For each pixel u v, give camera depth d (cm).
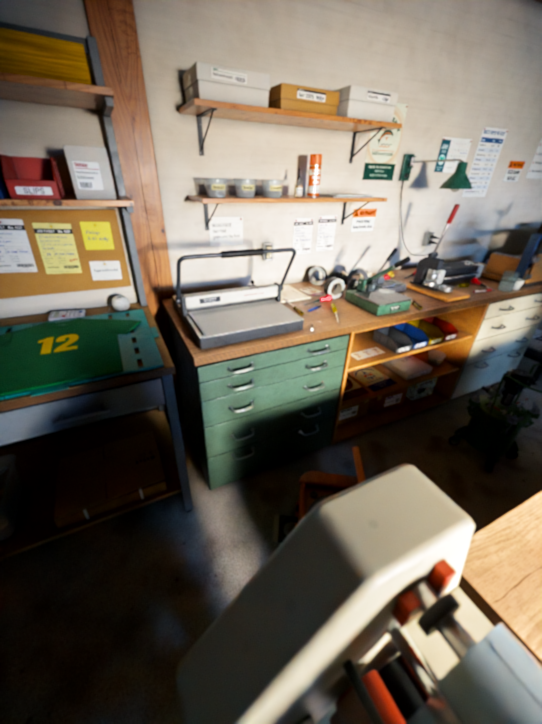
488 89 208.2
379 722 31.9
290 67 152.9
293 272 207.3
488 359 234.2
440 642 40.3
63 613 124.2
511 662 26.1
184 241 168.2
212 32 134.6
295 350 144.1
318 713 43.4
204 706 33.3
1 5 108.5
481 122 218.1
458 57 188.7
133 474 150.5
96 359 114.3
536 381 276.7
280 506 165.4
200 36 133.5
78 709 102.9
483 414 183.3
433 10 170.3
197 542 148.4
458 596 44.7
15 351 117.9
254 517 159.8
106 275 155.0
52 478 157.5
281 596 32.7
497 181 251.8
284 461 181.0
